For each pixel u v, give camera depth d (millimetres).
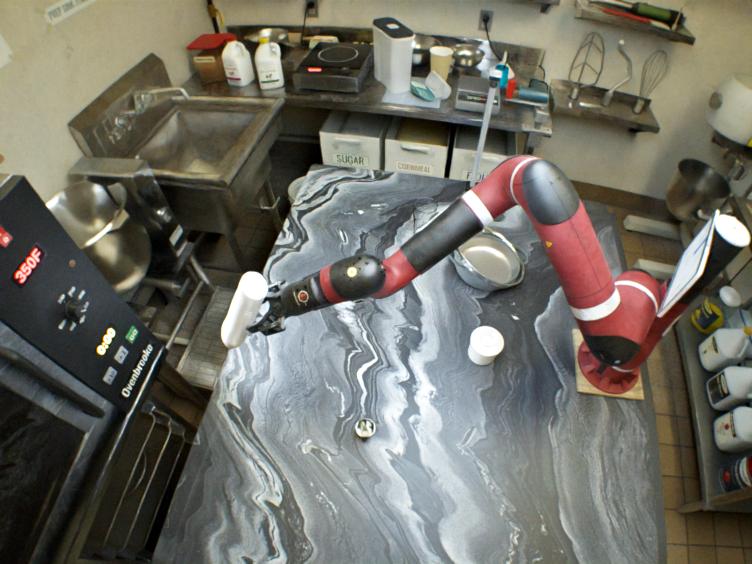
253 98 1776
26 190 601
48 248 674
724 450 1442
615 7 1675
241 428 1078
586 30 1823
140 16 1520
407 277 944
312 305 828
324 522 943
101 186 1359
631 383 1123
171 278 1613
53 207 1303
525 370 1180
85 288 788
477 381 1162
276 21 2123
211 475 1002
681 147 2193
